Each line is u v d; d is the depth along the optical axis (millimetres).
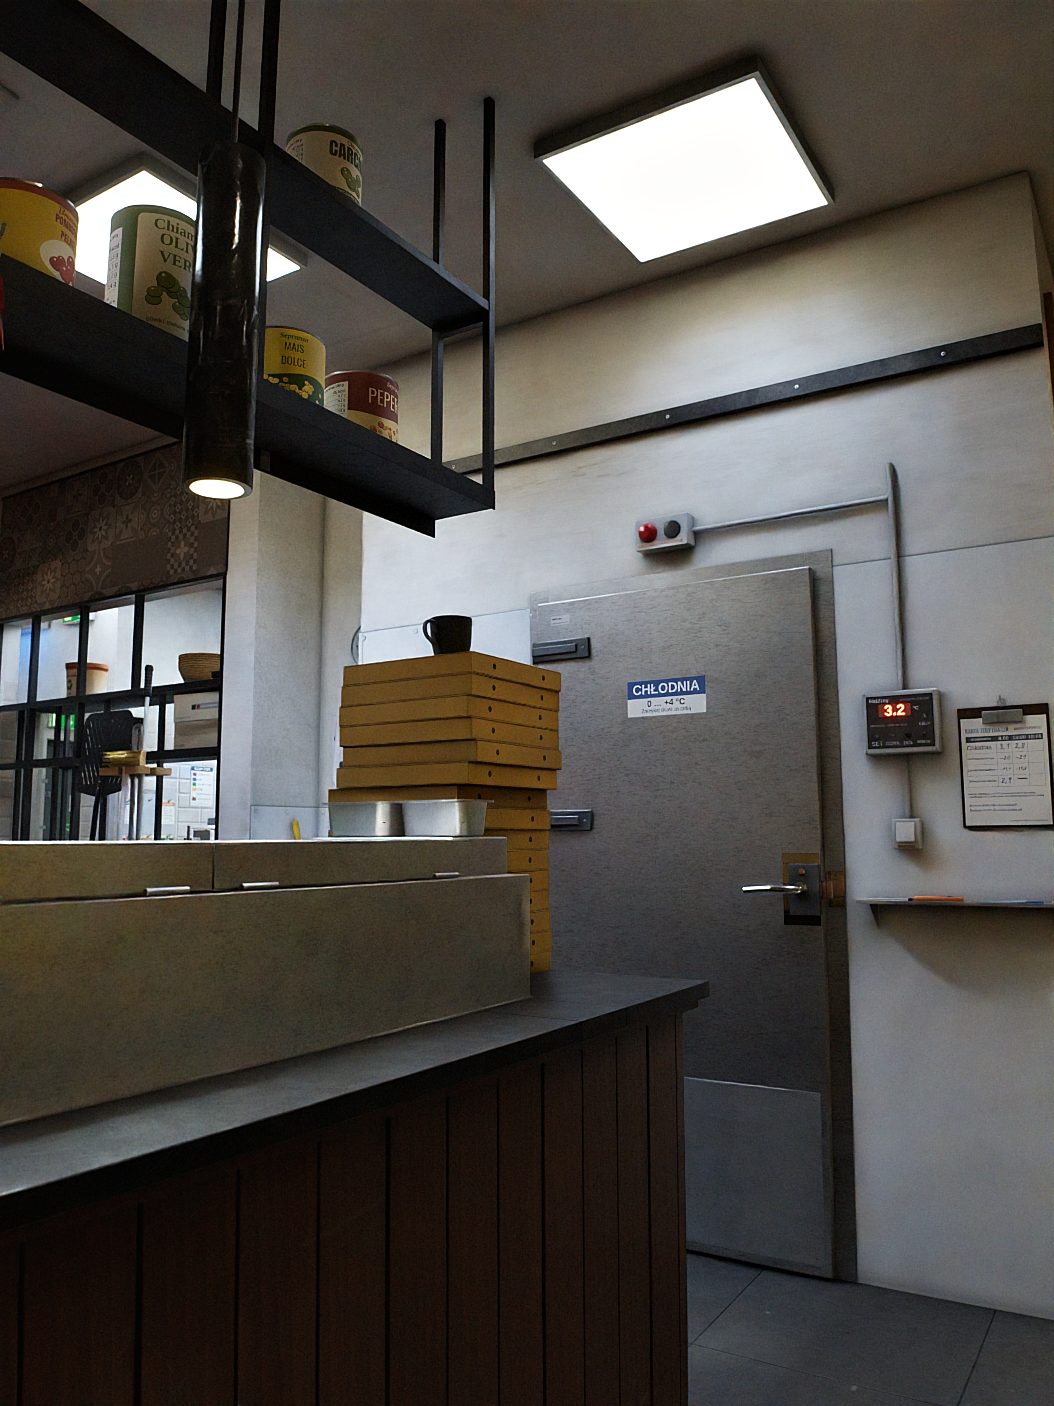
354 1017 1431
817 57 2381
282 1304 1106
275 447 2010
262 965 1296
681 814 3091
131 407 1764
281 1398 1093
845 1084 2794
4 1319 845
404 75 2440
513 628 3536
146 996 1148
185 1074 1184
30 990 1031
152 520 4654
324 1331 1156
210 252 1477
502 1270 1457
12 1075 1007
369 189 2886
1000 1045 2604
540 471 3549
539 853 2187
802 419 3067
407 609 3799
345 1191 1204
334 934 1410
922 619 2820
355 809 1910
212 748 4510
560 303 3532
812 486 3029
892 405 2927
